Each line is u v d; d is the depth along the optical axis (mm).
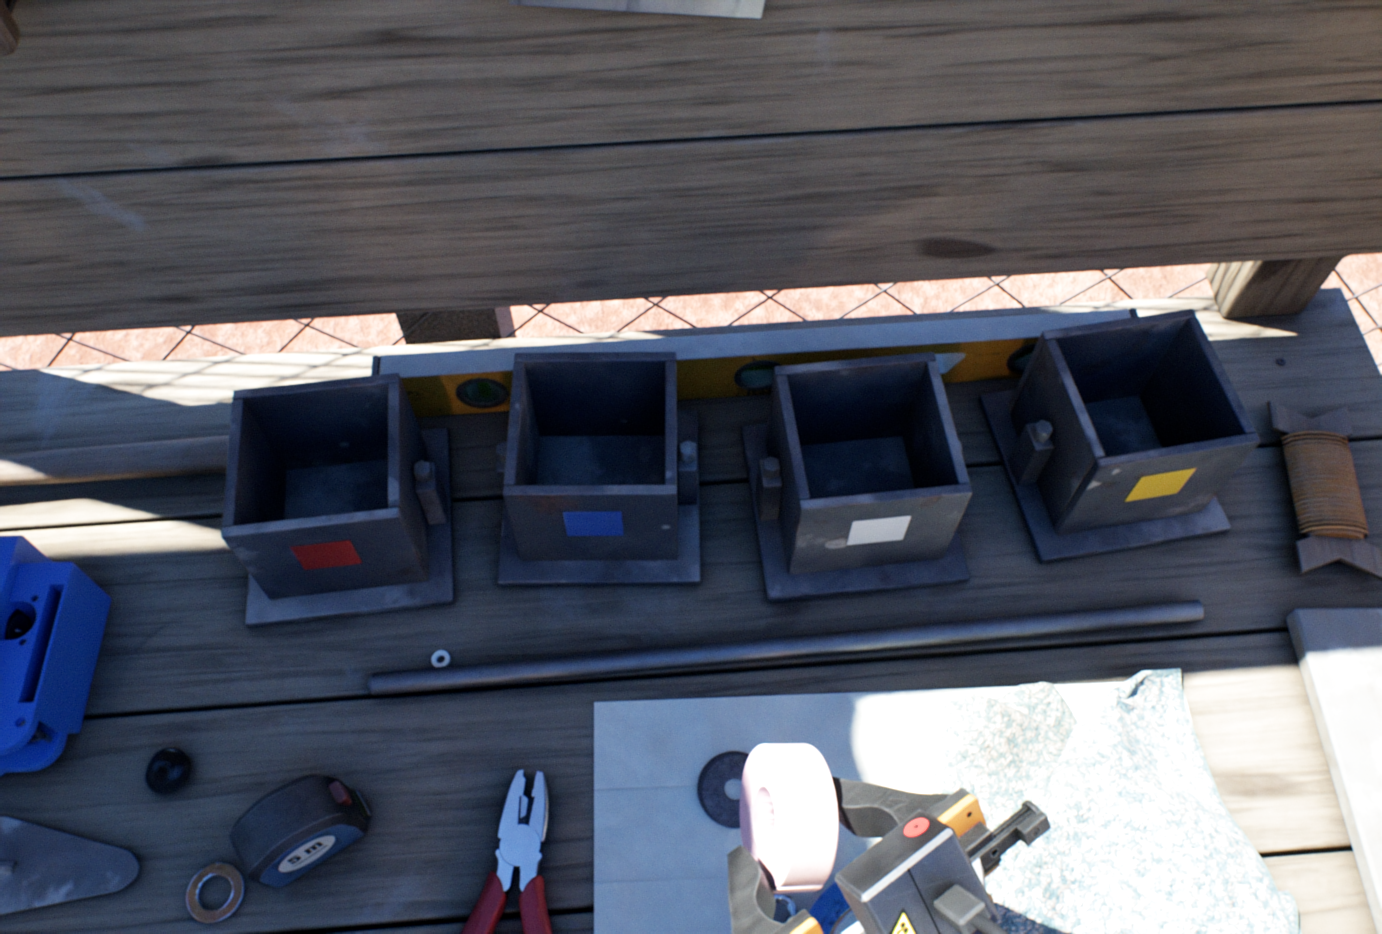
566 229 762
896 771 759
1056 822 691
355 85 648
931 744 768
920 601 822
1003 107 699
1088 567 835
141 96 643
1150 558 839
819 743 769
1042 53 665
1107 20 648
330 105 659
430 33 621
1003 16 640
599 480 863
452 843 738
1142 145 735
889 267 822
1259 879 701
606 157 709
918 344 867
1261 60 682
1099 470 755
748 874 522
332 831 697
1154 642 806
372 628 813
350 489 860
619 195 738
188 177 697
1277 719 777
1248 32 663
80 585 781
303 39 619
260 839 678
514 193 730
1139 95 699
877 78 672
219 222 732
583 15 619
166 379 921
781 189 745
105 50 615
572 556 822
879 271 825
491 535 850
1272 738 771
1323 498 836
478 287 807
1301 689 788
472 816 746
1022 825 495
